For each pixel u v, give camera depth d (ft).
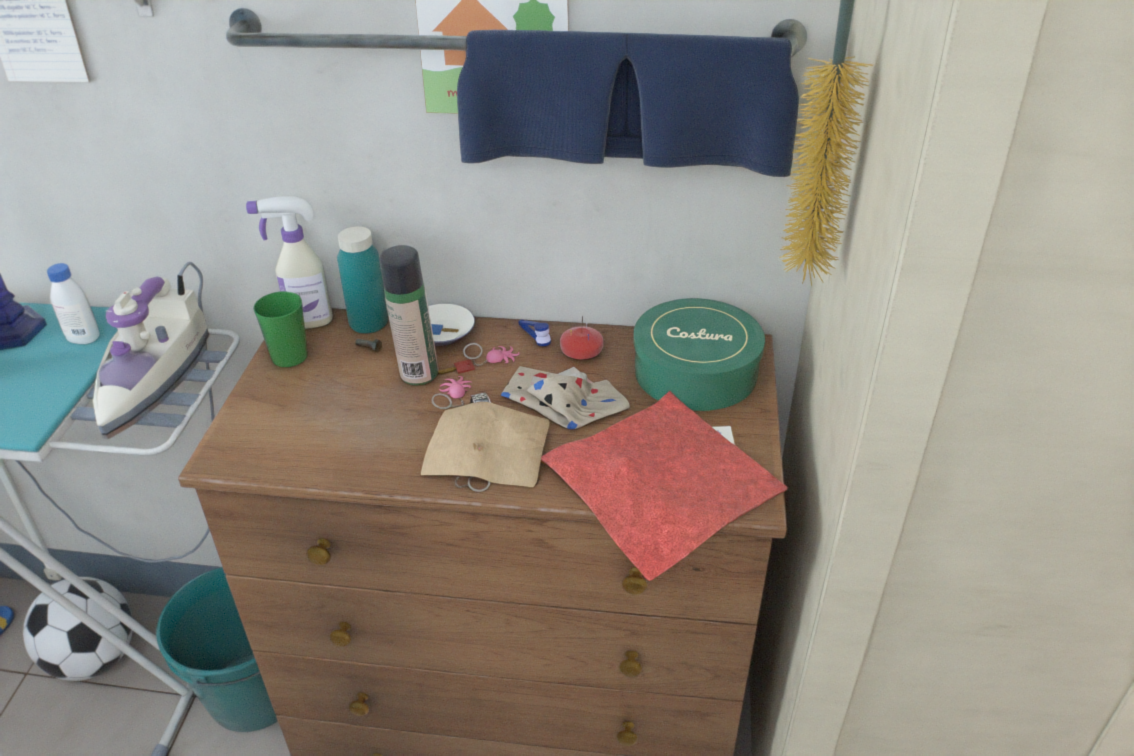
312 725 5.548
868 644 4.103
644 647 4.688
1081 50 2.513
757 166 4.251
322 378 4.884
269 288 5.387
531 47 4.090
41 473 6.634
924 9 2.825
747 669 4.693
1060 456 3.353
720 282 4.986
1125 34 2.471
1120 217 2.784
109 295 5.569
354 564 4.588
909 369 3.182
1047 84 2.581
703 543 4.189
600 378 4.844
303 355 4.977
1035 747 4.415
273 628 5.002
